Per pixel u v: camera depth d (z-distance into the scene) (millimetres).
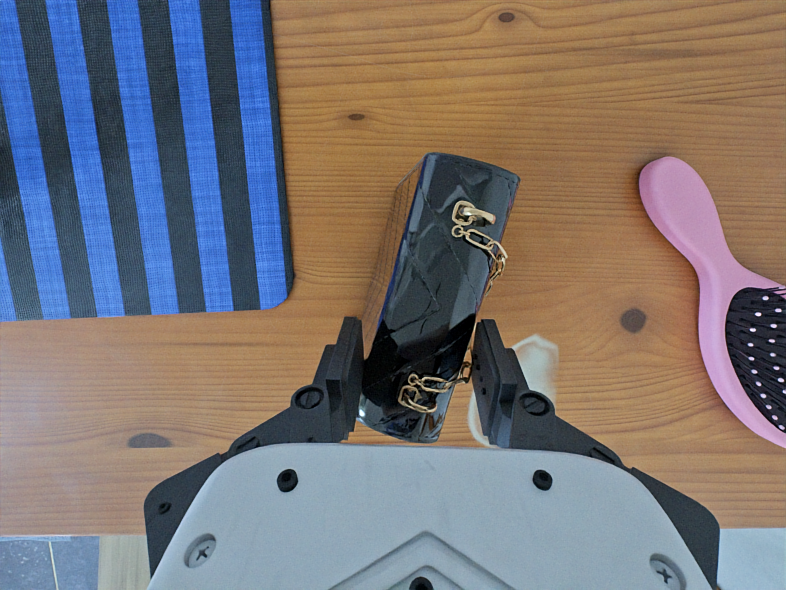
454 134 215
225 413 240
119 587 463
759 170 218
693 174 204
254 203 218
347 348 126
